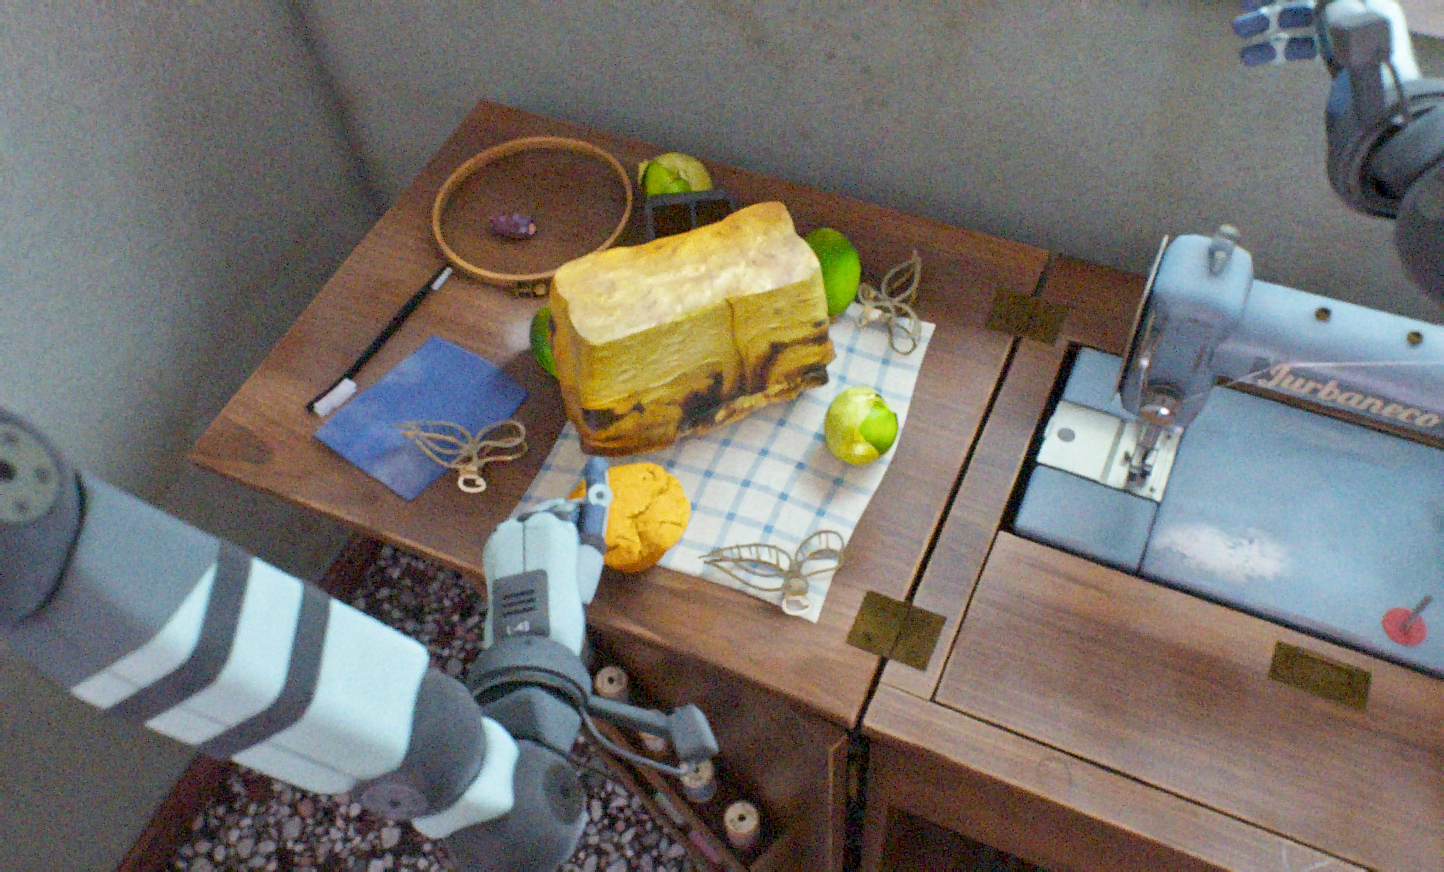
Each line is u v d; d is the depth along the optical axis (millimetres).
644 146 1161
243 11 1253
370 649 551
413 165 1461
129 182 1189
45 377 1170
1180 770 794
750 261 875
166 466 1358
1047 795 791
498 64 1258
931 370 990
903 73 1049
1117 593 867
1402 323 736
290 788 1612
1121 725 813
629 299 856
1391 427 931
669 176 1068
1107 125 1002
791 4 1042
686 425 923
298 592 533
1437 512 880
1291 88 908
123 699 492
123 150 1170
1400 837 762
